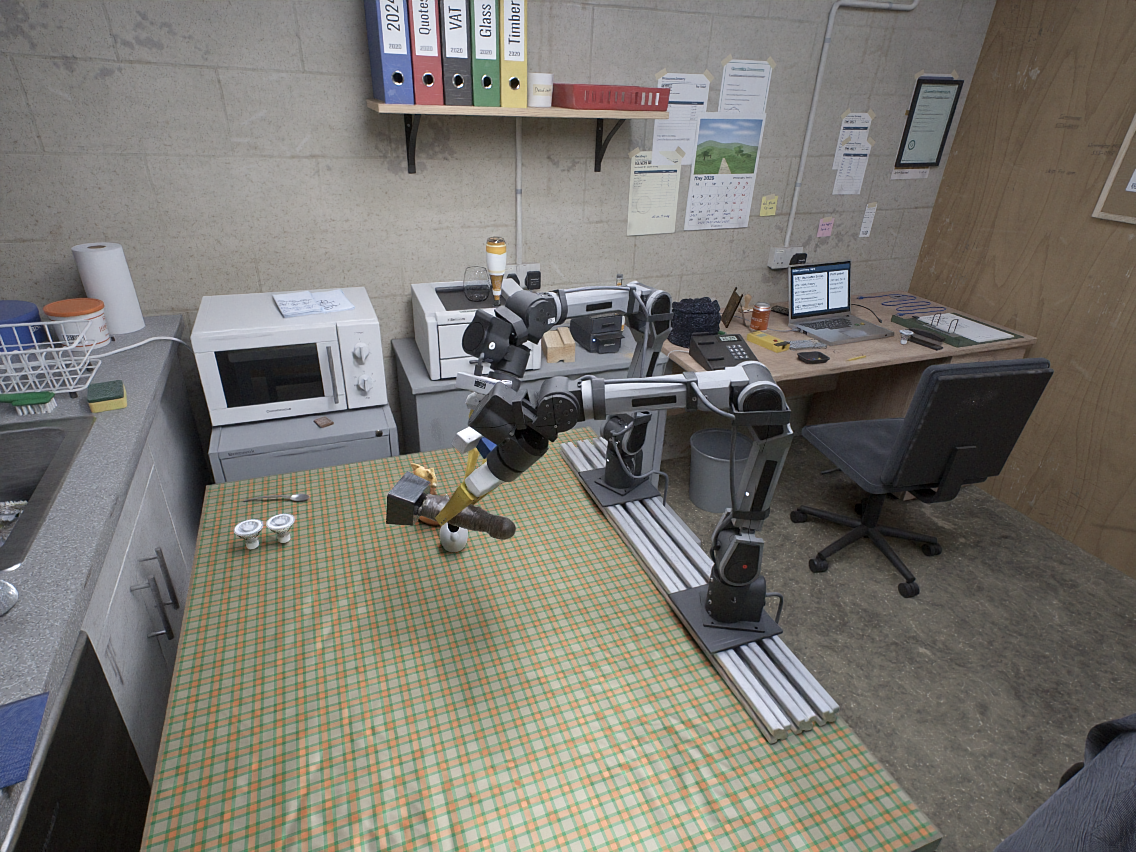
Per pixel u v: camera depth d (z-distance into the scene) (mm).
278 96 1907
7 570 999
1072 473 2628
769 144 2565
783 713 955
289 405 1820
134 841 1046
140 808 1088
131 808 1051
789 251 2786
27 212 1820
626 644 1072
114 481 1217
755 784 869
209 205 1965
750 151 2540
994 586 2413
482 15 1775
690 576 1188
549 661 1035
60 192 1826
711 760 897
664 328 1261
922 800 1680
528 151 2234
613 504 1365
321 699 959
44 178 1801
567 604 1148
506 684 993
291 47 1867
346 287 2214
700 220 2595
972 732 1863
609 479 1405
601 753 899
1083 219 2467
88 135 1793
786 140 2585
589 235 2455
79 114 1768
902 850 805
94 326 1736
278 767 866
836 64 2518
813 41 2441
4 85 1693
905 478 2071
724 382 878
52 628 904
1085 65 2400
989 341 2558
